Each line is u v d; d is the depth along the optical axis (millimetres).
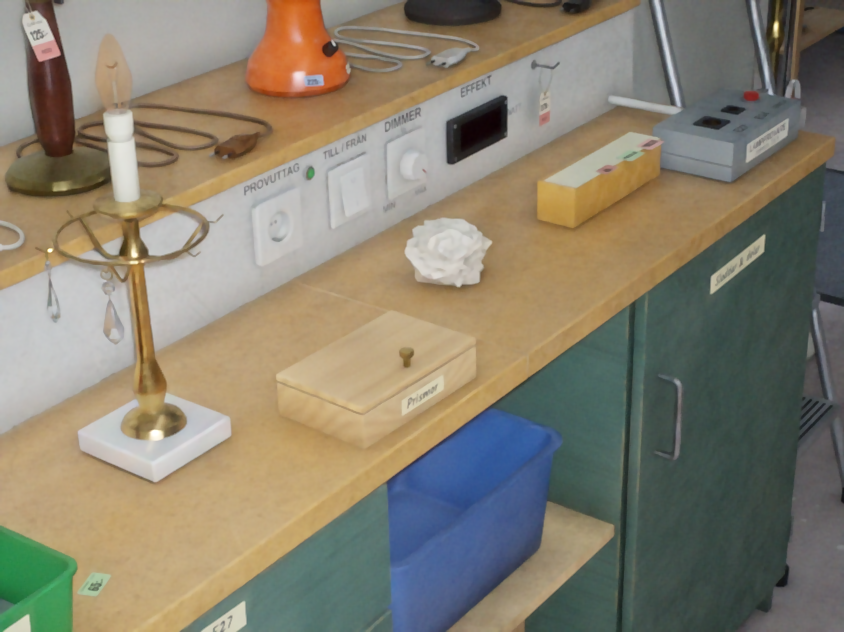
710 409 2205
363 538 1535
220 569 1348
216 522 1415
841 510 3007
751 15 2761
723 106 2275
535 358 1721
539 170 2225
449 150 2101
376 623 1597
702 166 2175
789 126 2282
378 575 1576
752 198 2118
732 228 2087
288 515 1423
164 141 1825
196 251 1743
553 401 2084
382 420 1537
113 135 1384
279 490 1462
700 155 2171
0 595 1306
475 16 2275
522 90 2230
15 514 1435
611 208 2086
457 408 1608
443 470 2133
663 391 2052
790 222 2279
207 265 1764
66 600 1233
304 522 1431
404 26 2279
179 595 1315
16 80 1837
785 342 2390
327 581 1501
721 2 3366
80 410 1612
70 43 1890
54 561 1247
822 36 5414
